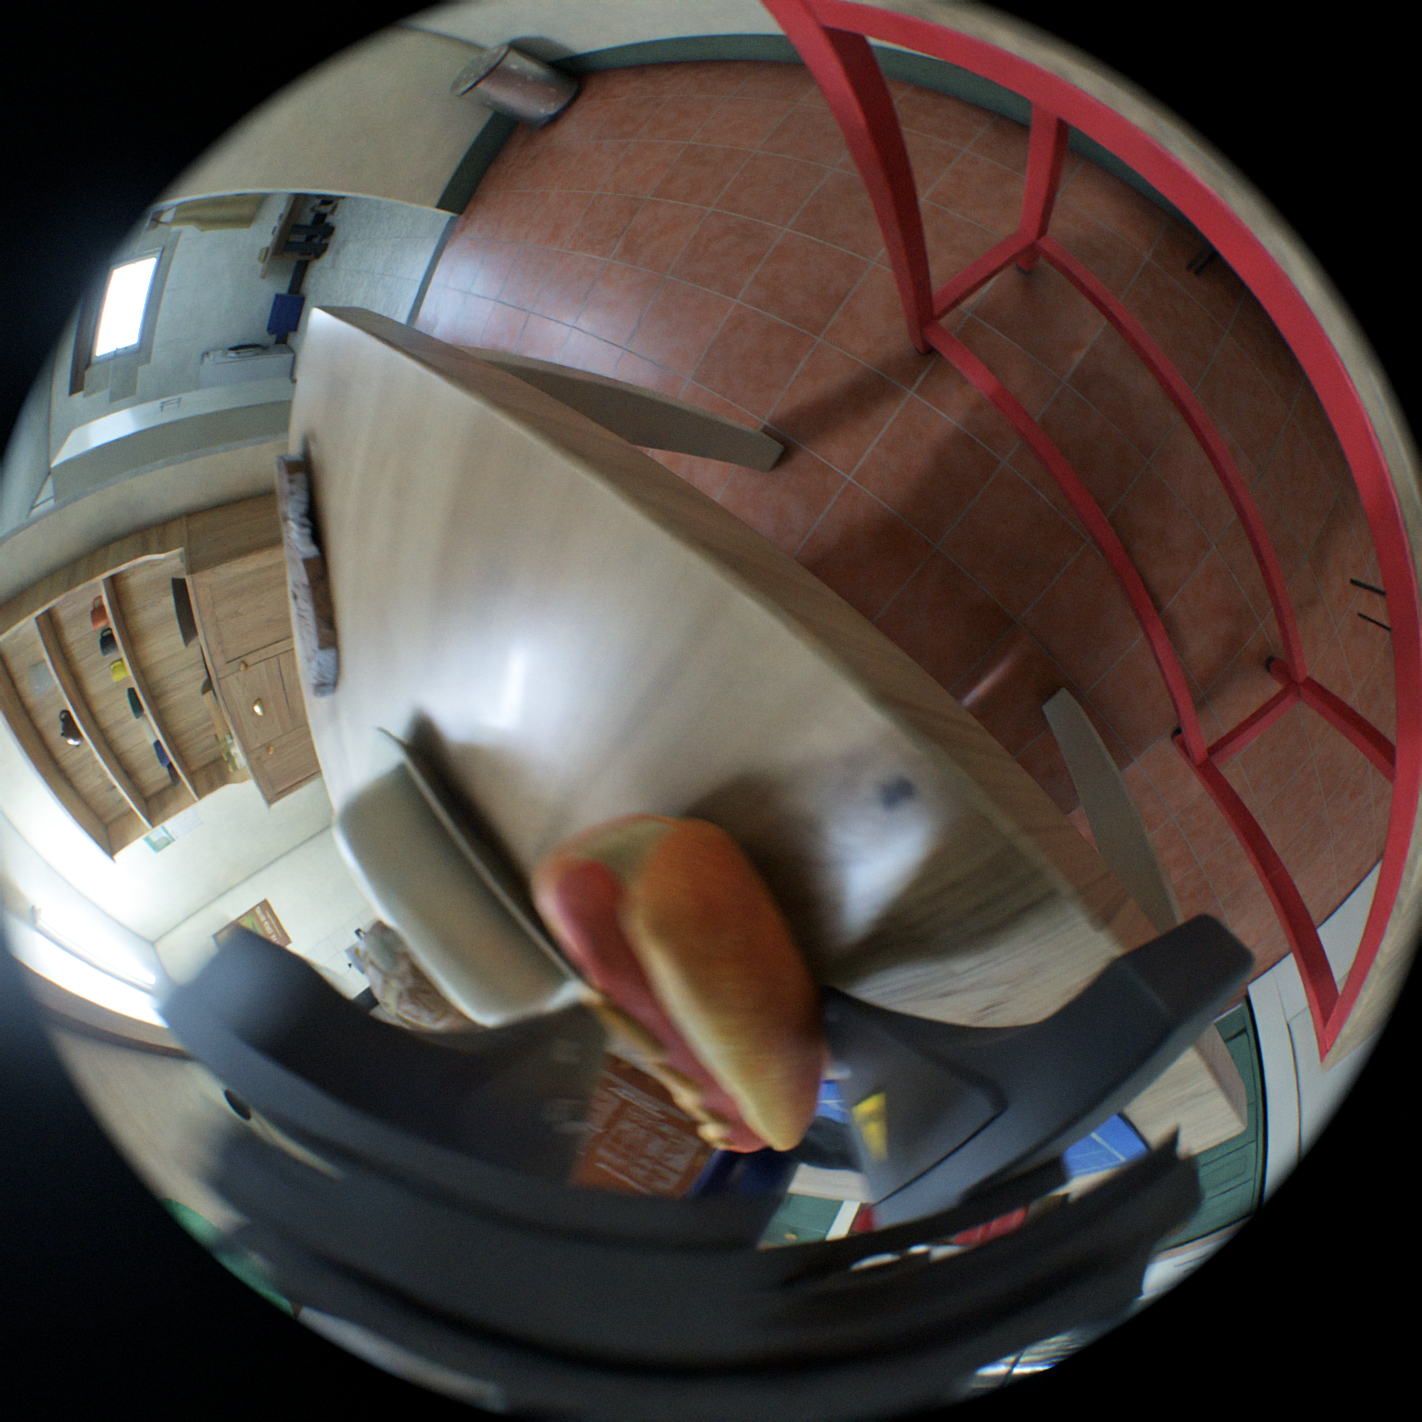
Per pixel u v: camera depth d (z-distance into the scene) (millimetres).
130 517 483
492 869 183
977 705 759
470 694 150
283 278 1241
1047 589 622
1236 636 431
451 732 170
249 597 924
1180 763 562
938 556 700
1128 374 391
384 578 158
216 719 1109
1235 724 469
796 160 440
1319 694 237
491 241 787
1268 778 430
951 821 82
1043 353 461
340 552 179
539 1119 56
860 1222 913
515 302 853
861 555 767
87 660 461
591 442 106
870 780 88
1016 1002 89
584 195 632
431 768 190
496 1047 52
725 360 723
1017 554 629
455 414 105
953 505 653
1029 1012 88
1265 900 447
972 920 87
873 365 613
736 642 91
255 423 1373
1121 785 382
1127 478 474
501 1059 51
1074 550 573
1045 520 582
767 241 569
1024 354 479
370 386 122
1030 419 442
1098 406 451
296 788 1594
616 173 574
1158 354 282
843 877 101
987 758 92
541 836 163
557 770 139
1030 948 82
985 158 280
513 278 821
